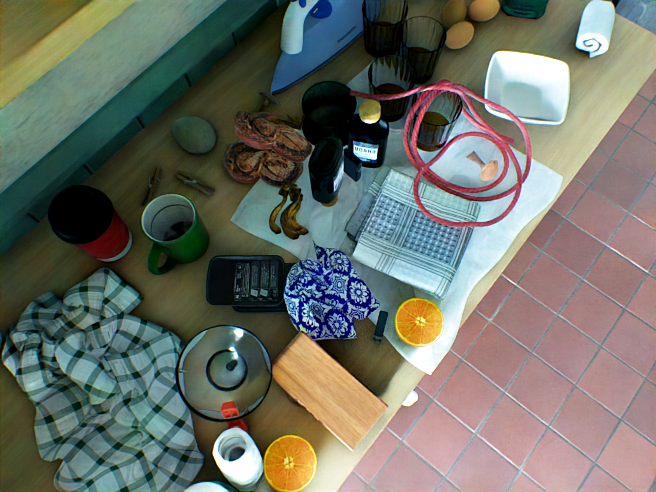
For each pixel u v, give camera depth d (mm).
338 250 820
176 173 889
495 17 1016
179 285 828
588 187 1887
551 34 999
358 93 846
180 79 939
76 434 726
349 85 961
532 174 890
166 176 899
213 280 804
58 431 703
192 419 754
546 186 881
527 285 1756
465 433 1590
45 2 357
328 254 824
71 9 354
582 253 1794
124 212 875
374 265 808
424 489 1536
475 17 991
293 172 867
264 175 868
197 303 817
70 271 838
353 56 986
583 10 1019
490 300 1738
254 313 810
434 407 1619
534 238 1817
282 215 851
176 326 804
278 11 1028
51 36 348
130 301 812
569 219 1842
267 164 864
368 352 786
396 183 866
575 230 1826
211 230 861
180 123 873
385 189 857
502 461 1560
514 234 850
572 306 1727
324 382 682
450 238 827
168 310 813
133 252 849
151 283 829
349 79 967
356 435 658
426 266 807
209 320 807
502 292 1748
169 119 940
